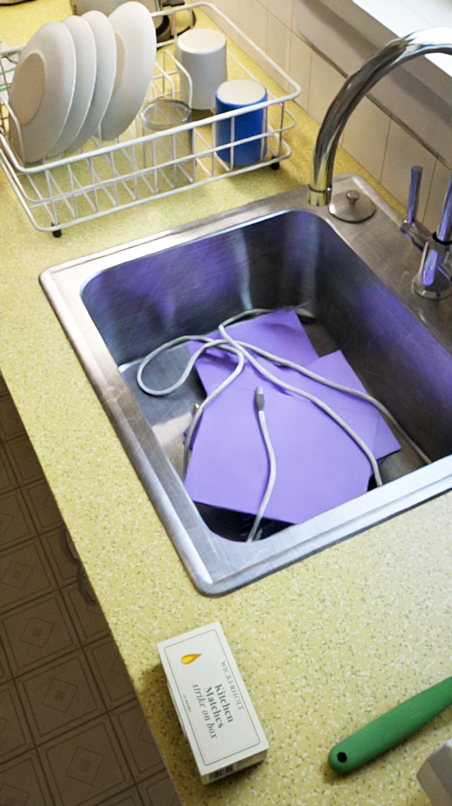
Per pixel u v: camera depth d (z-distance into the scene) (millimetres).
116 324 1156
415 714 685
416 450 1093
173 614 770
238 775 678
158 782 1523
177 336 1228
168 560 806
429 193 1089
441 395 1019
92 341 996
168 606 775
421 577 790
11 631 1718
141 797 1507
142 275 1117
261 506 995
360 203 1148
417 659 738
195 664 702
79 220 1113
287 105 1333
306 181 1201
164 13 1284
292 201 1167
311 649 746
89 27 1117
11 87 1209
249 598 779
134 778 1528
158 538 822
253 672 733
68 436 907
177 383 1168
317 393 1091
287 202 1166
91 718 1600
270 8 1304
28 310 1036
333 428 1048
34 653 1686
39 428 915
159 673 734
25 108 1157
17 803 1505
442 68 913
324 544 810
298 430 1048
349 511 836
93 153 1041
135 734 1579
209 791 671
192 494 1015
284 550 808
